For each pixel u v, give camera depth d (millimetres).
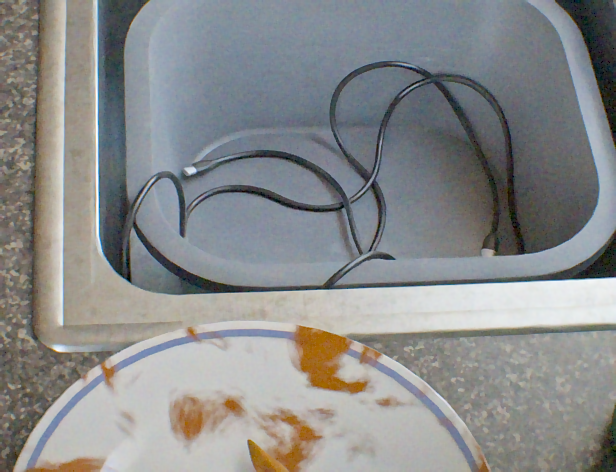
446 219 1241
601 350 968
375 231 1229
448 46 1250
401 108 1287
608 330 978
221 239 1213
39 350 940
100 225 1018
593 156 1109
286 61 1244
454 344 964
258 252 1208
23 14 1116
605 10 1185
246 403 919
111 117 1199
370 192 1253
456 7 1227
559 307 984
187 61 1211
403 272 1034
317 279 1025
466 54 1253
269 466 884
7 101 1063
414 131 1297
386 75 1263
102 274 976
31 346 941
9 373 928
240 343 932
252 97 1263
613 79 1167
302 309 970
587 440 927
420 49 1250
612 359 965
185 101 1226
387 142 1287
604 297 991
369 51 1246
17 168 1027
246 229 1221
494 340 968
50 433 881
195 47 1210
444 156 1282
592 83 1154
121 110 1285
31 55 1091
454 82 1271
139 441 897
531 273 1040
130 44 1146
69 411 892
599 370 959
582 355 965
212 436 906
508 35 1228
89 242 990
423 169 1272
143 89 1119
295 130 1287
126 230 1042
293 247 1213
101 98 1108
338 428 913
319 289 1020
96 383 904
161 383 915
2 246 986
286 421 916
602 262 1187
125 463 889
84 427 890
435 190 1259
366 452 905
